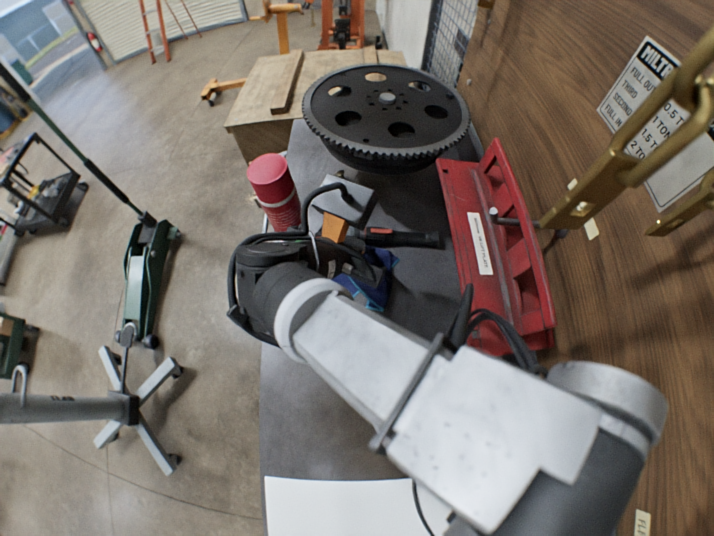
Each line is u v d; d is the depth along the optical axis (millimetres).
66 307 1333
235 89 2226
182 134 1975
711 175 78
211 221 1598
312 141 708
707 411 89
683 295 132
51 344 1210
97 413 742
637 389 58
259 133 1079
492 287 337
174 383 1203
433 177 658
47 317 1288
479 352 97
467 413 82
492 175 418
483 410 80
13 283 1385
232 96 2173
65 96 3011
